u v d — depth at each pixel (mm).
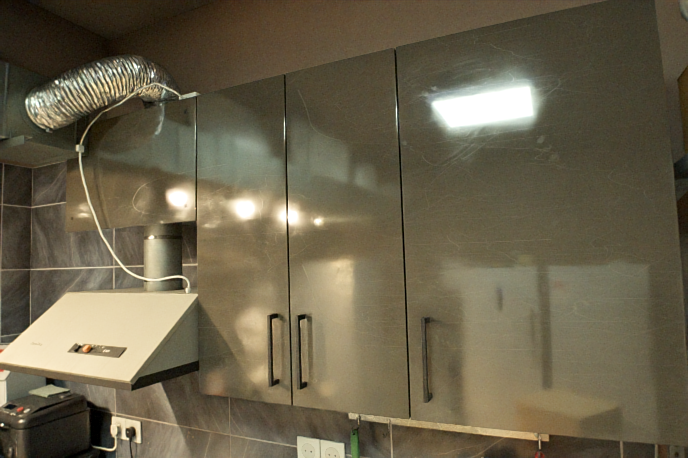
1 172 2022
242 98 1203
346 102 1070
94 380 1078
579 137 853
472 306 922
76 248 1976
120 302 1330
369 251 1025
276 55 1578
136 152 1368
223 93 1233
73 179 1495
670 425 764
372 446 1342
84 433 1725
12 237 2053
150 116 1351
